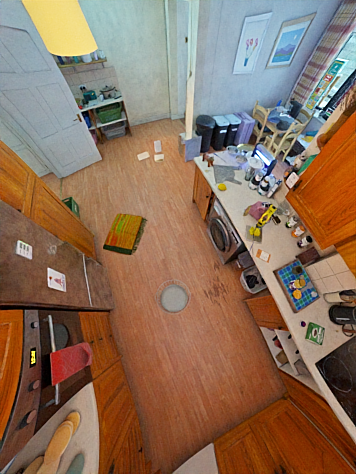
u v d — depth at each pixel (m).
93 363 1.196
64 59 2.340
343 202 0.784
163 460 1.402
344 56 4.604
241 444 1.274
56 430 0.856
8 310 0.692
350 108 0.736
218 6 1.687
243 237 1.540
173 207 2.770
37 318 0.845
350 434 0.928
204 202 2.195
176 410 1.570
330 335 1.143
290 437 1.196
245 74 2.440
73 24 0.776
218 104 2.845
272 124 2.736
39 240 1.032
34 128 2.139
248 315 2.052
